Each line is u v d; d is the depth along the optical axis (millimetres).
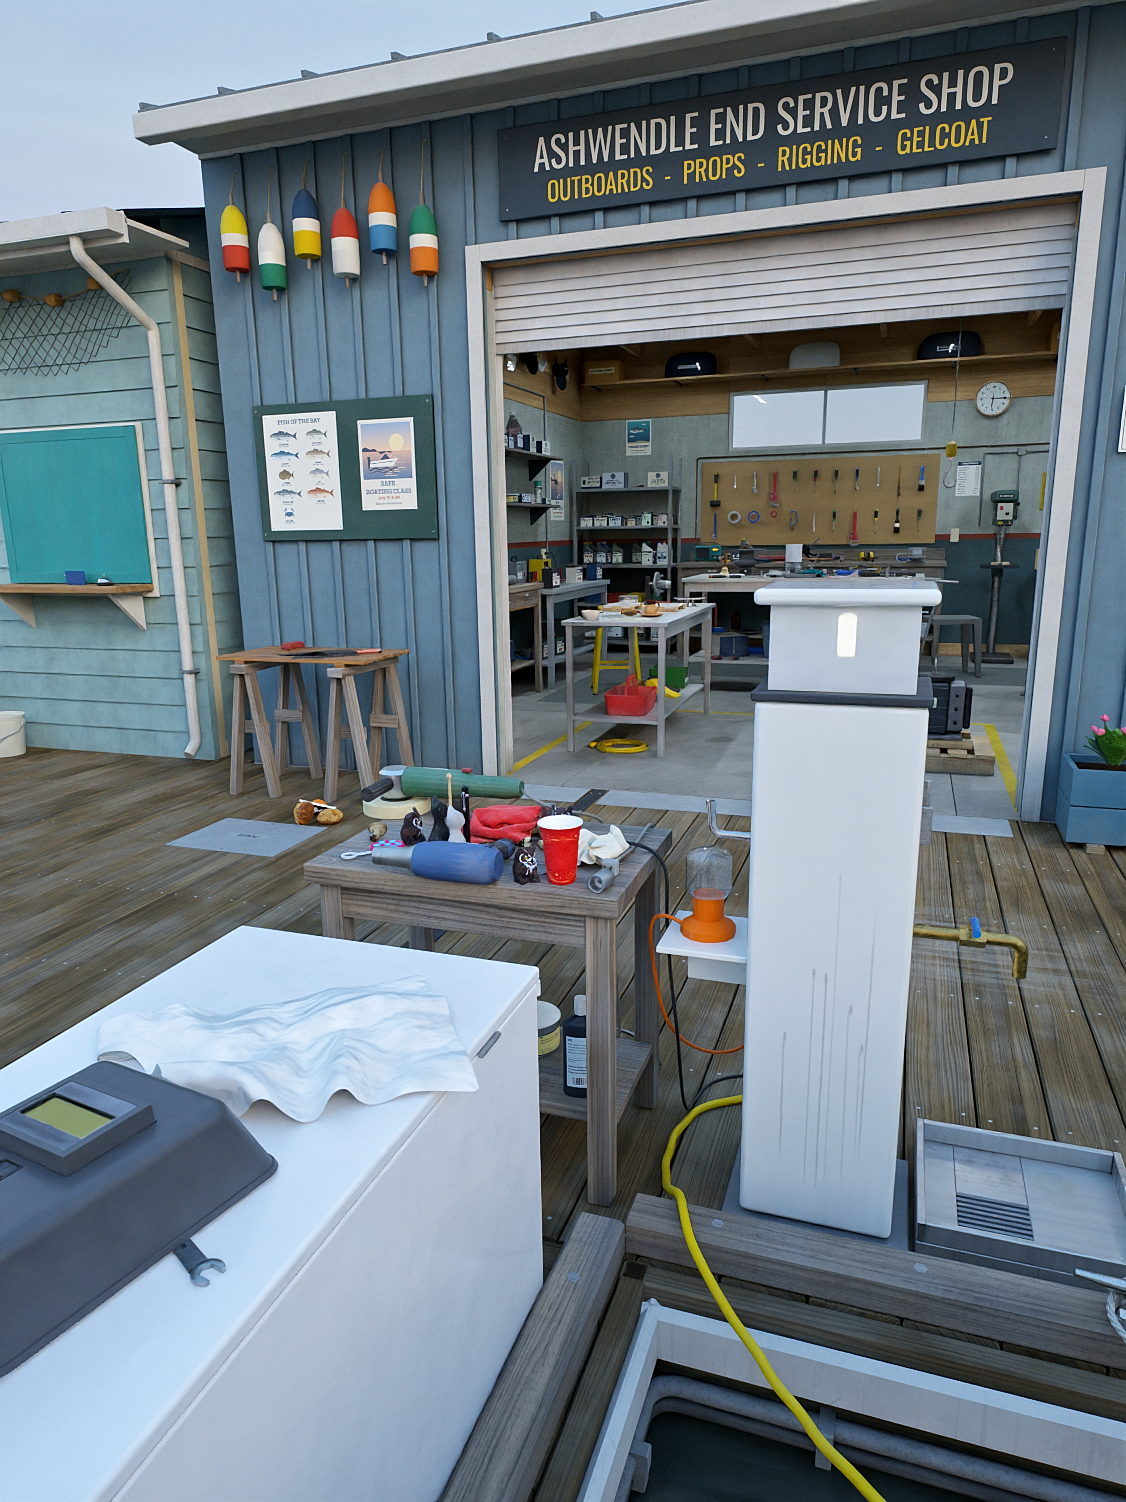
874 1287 1552
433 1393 1182
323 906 1884
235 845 3976
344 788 4849
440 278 4477
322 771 5207
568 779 4947
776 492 9489
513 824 1983
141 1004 1351
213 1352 775
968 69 3600
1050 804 4105
